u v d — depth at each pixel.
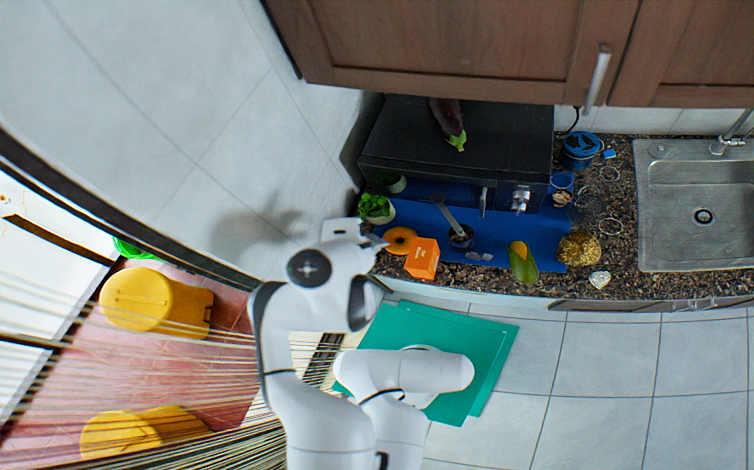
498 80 0.653
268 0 0.656
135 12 0.435
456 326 0.802
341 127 1.001
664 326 1.050
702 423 0.585
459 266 0.864
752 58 0.502
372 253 0.595
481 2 0.564
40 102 0.317
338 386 0.653
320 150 0.893
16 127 0.289
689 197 1.036
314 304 0.438
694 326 1.004
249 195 0.636
